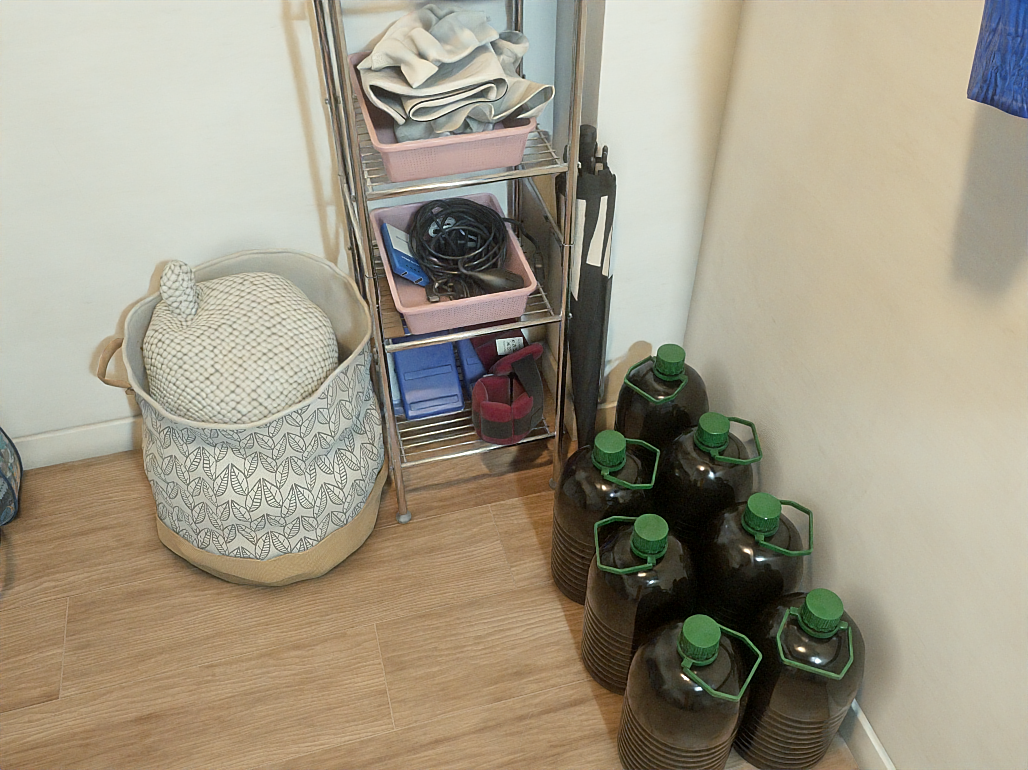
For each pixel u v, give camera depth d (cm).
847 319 121.6
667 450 149.7
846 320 121.9
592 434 172.0
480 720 145.0
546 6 147.5
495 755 141.1
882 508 122.1
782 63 125.3
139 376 151.0
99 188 148.0
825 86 116.6
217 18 135.3
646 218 154.6
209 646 154.3
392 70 128.9
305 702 147.2
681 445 147.9
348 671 151.0
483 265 157.9
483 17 127.2
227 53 139.1
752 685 128.7
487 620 157.7
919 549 115.8
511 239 152.8
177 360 138.6
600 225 142.1
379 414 162.7
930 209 101.8
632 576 130.5
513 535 170.5
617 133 141.7
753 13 130.2
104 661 152.4
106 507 175.2
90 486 178.9
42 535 170.6
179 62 138.1
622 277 162.2
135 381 140.5
